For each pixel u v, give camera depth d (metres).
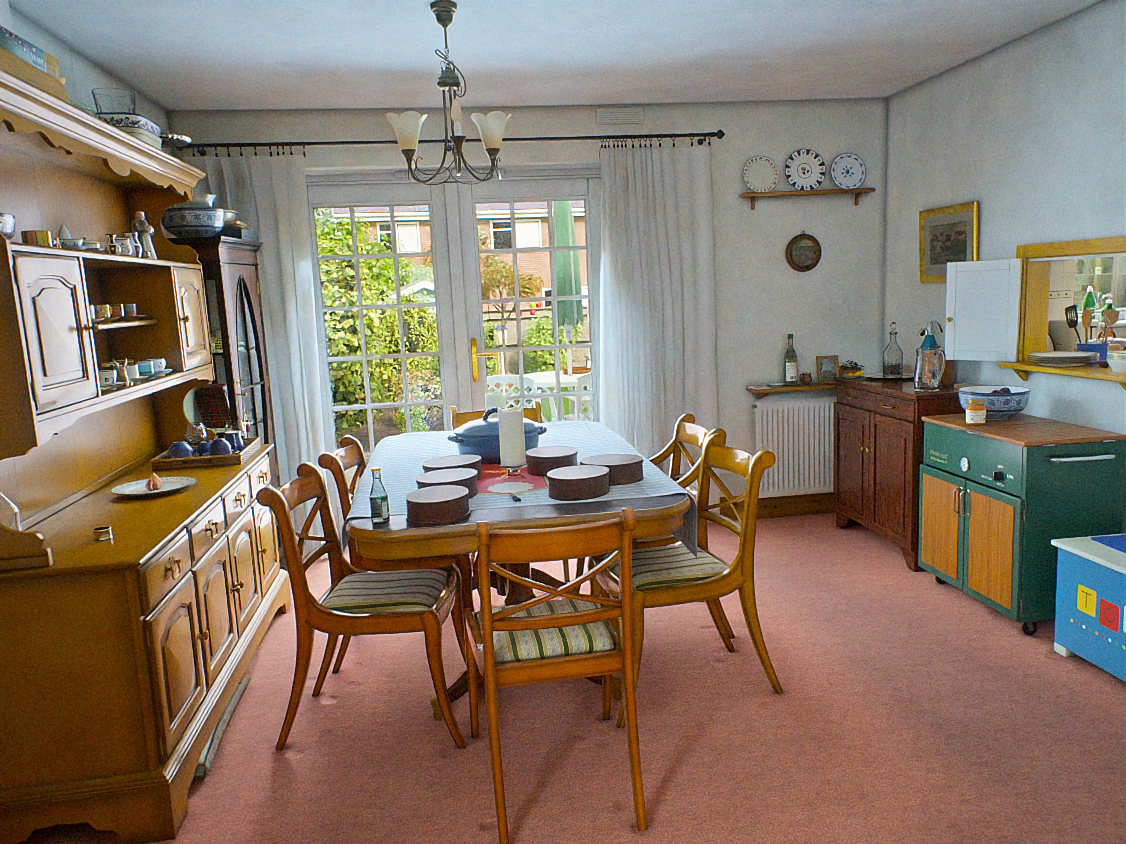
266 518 3.831
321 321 4.875
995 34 3.770
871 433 4.481
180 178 3.570
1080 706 2.871
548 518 2.544
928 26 3.583
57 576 2.252
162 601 2.474
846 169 4.997
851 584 4.064
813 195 5.008
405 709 3.045
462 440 3.349
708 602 3.326
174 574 2.561
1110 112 3.388
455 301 4.939
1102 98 3.423
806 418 5.130
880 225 5.091
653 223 4.783
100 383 2.810
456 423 4.357
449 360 5.003
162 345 3.436
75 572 2.251
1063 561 3.197
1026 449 3.261
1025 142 3.867
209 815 2.485
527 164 4.830
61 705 2.317
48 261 2.350
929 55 4.064
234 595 3.216
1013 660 3.218
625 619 2.327
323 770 2.683
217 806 2.526
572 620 2.282
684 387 5.026
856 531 4.894
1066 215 3.647
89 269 3.285
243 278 4.192
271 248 4.507
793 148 4.950
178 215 3.848
